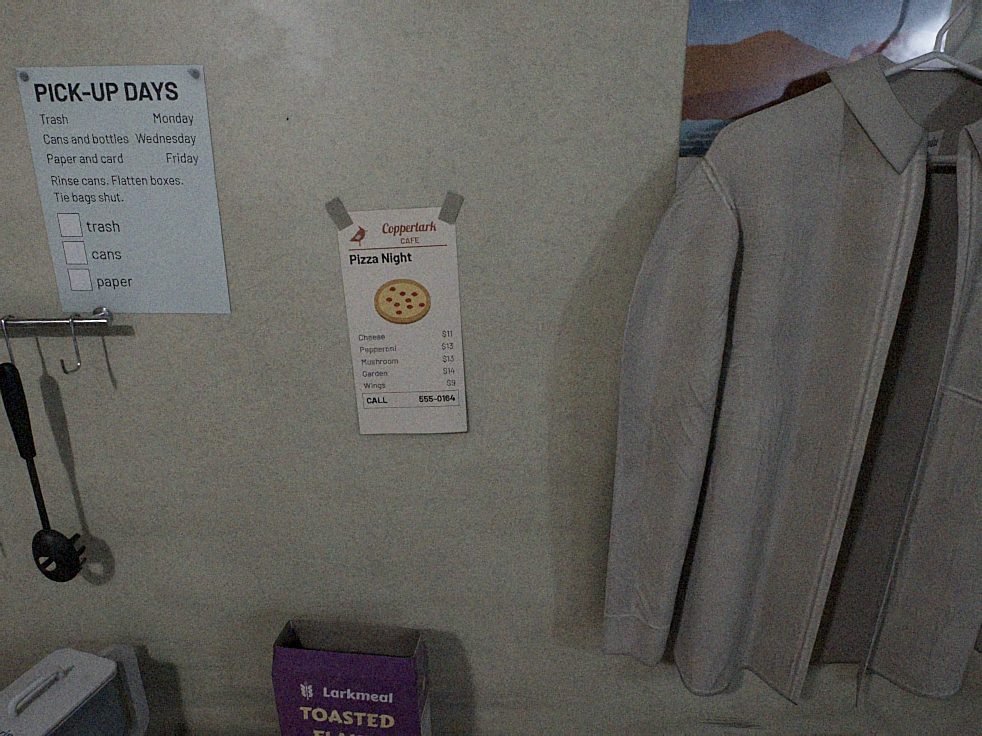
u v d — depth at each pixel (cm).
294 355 75.6
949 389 69.9
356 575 85.7
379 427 78.1
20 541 85.2
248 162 68.5
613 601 77.5
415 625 88.2
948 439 71.5
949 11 62.1
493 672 90.6
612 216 69.5
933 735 93.2
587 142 67.1
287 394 77.2
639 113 66.0
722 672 79.4
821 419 69.7
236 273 72.5
